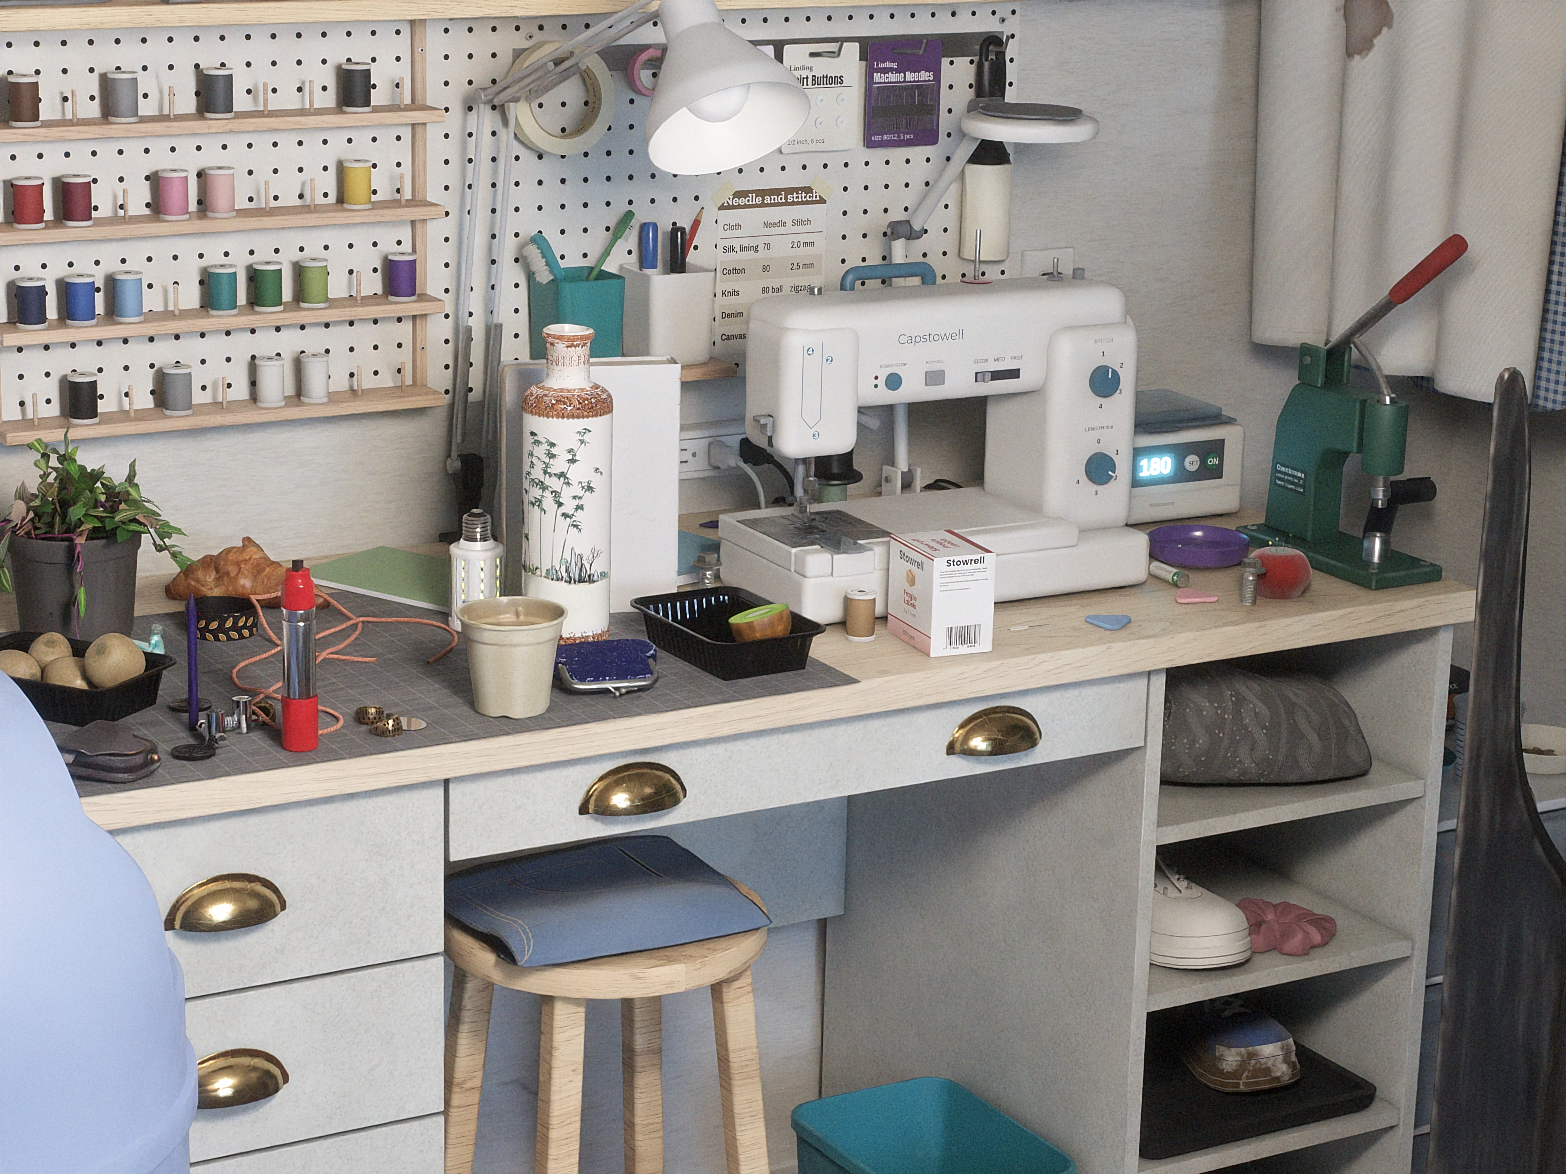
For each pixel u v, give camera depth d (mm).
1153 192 3733
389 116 3160
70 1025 2157
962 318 3126
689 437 3463
